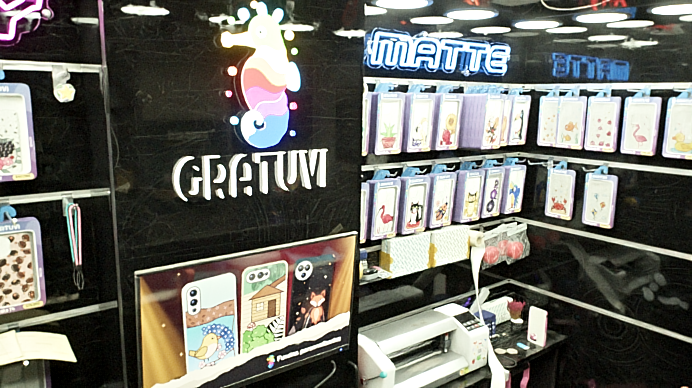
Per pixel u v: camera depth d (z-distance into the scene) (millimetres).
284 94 1258
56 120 1175
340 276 1367
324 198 1407
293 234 1363
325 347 1396
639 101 1848
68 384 1277
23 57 1118
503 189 2178
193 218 1188
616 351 2028
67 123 1189
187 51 1121
